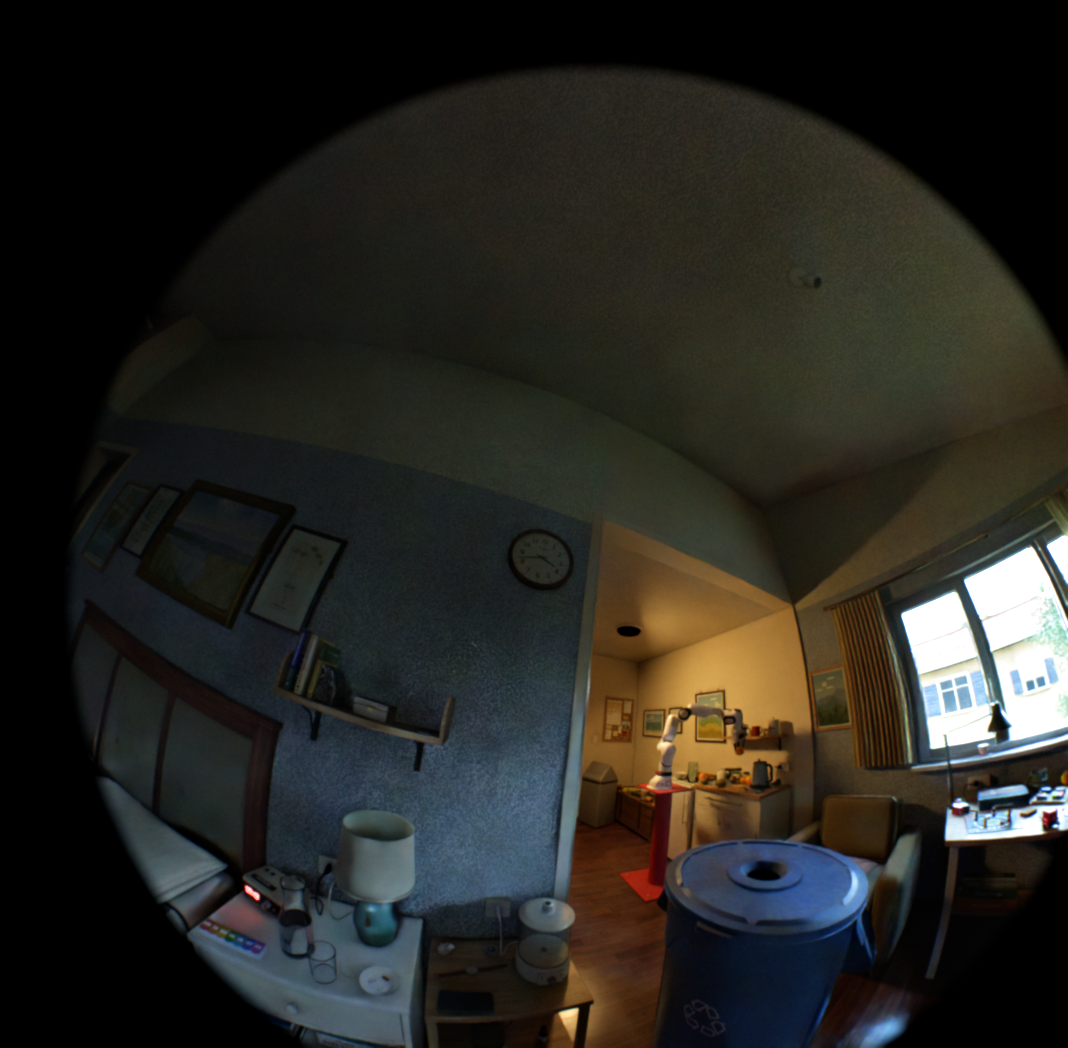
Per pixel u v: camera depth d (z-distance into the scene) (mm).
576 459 1575
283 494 725
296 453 796
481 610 988
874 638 1321
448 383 1403
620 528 1498
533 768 843
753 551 2137
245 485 621
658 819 1707
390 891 343
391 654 782
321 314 829
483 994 245
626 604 2421
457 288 931
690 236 575
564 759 900
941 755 709
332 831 454
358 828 467
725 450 2013
